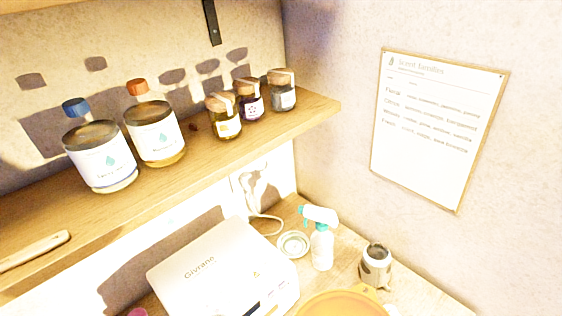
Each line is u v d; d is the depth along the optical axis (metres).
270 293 0.641
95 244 0.421
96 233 0.425
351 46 0.645
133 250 0.728
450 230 0.673
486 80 0.481
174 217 0.773
